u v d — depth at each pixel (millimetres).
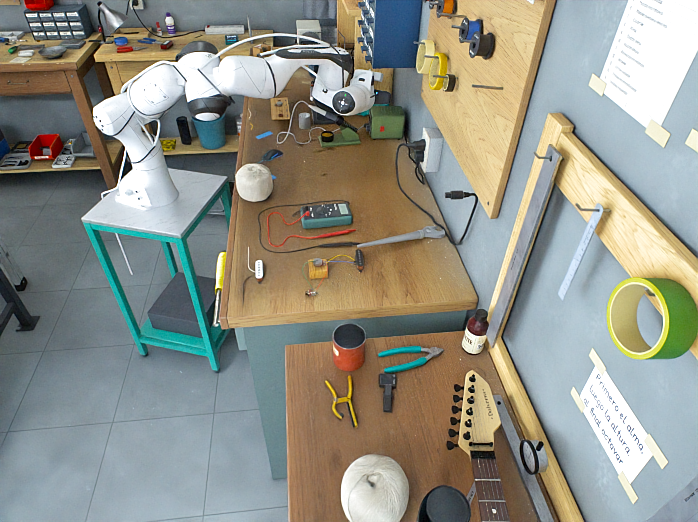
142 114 1456
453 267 1308
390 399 1003
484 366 1088
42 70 2556
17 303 2204
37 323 2316
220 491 1734
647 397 633
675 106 555
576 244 774
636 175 627
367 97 1550
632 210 604
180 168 3408
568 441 837
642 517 658
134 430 1907
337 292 1230
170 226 1635
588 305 752
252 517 1669
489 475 820
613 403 704
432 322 1276
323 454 928
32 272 2584
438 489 717
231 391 2047
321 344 1129
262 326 1211
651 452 630
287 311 1179
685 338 509
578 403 796
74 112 3264
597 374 739
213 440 1880
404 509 796
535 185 802
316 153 1769
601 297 718
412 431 966
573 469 827
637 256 600
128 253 2711
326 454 928
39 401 1998
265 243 1374
